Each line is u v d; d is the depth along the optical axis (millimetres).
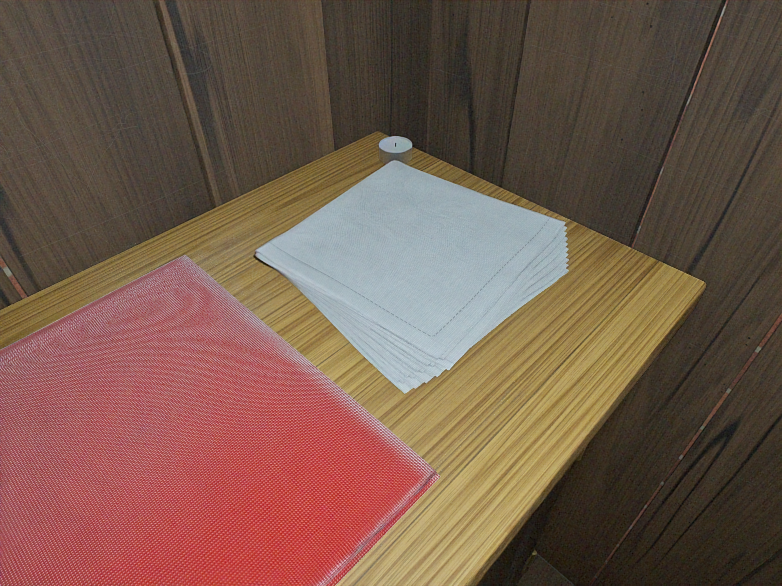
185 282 452
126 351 398
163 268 465
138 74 432
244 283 463
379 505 313
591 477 888
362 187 519
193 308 430
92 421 356
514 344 411
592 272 472
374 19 583
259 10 482
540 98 601
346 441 343
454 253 448
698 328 608
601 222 626
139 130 455
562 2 531
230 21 467
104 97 422
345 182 580
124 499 316
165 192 500
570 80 566
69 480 325
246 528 303
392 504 314
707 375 631
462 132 709
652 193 579
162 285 449
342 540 299
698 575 819
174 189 505
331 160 614
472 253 448
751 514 687
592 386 382
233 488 320
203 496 316
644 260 484
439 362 365
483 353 405
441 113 718
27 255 438
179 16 434
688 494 748
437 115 725
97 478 326
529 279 435
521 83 609
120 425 353
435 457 342
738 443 646
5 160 394
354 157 619
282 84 537
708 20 453
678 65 486
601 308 439
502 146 674
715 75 471
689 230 558
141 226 499
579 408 369
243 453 336
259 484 321
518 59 598
